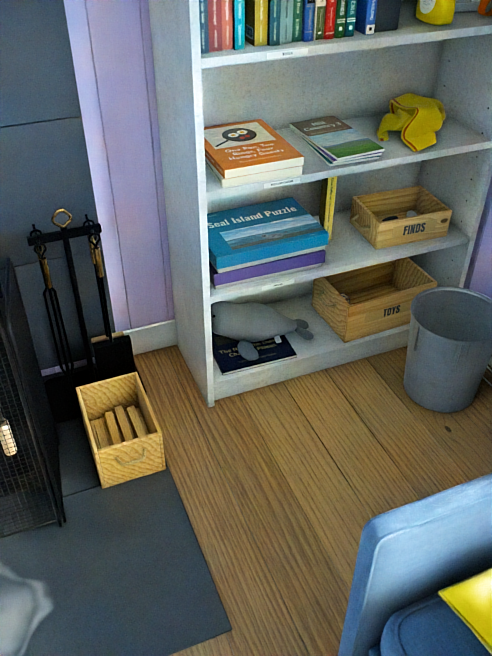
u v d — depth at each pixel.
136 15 1.409
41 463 1.335
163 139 1.552
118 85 1.481
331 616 1.321
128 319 1.878
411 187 1.854
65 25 1.339
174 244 1.704
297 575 1.392
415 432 1.715
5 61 1.335
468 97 1.669
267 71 1.571
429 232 1.767
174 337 1.972
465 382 1.692
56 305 1.649
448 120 1.727
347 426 1.731
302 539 1.461
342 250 1.737
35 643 1.272
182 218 1.559
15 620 1.307
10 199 1.506
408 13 1.503
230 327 1.760
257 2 1.237
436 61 1.737
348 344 1.861
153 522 1.489
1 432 1.289
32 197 1.524
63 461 1.628
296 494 1.557
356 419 1.751
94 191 1.609
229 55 1.240
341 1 1.293
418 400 1.785
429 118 1.595
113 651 1.260
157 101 1.521
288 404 1.794
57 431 1.707
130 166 1.606
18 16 1.297
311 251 1.635
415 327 1.675
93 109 1.491
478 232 1.843
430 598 0.901
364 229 1.779
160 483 1.576
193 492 1.562
